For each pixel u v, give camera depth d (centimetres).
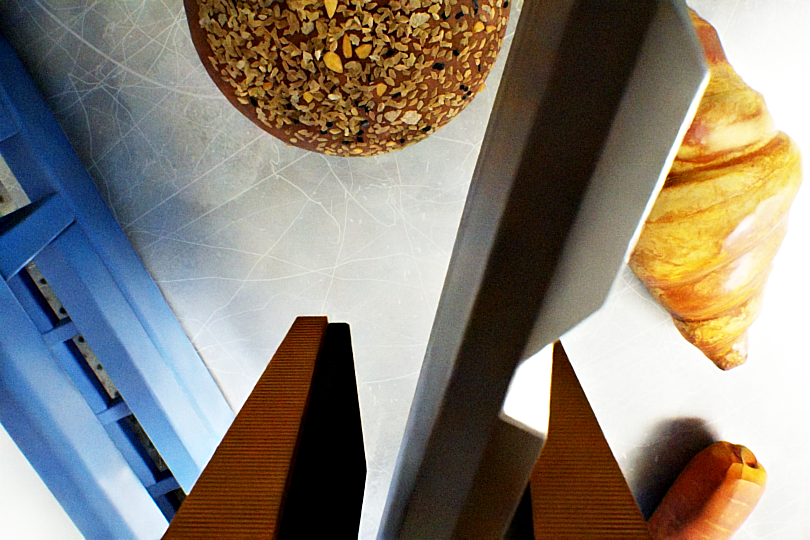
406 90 21.2
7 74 24.6
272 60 20.8
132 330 25.8
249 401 6.4
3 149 24.4
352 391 7.5
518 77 5.5
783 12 26.3
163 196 27.8
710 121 24.2
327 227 28.4
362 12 19.9
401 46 20.4
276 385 6.6
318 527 5.8
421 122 22.4
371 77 20.8
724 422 31.9
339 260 28.9
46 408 19.7
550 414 6.1
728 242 24.6
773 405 31.7
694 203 24.3
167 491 30.7
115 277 26.1
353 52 20.5
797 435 32.3
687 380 31.2
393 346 30.2
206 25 21.2
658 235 25.0
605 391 31.2
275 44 20.6
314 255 28.8
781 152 24.8
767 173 24.5
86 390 29.1
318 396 6.5
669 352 30.7
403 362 30.4
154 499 30.9
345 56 20.5
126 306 26.1
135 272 27.5
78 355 28.9
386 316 29.7
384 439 31.6
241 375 30.4
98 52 26.0
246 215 28.1
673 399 31.5
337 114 21.6
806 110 27.5
